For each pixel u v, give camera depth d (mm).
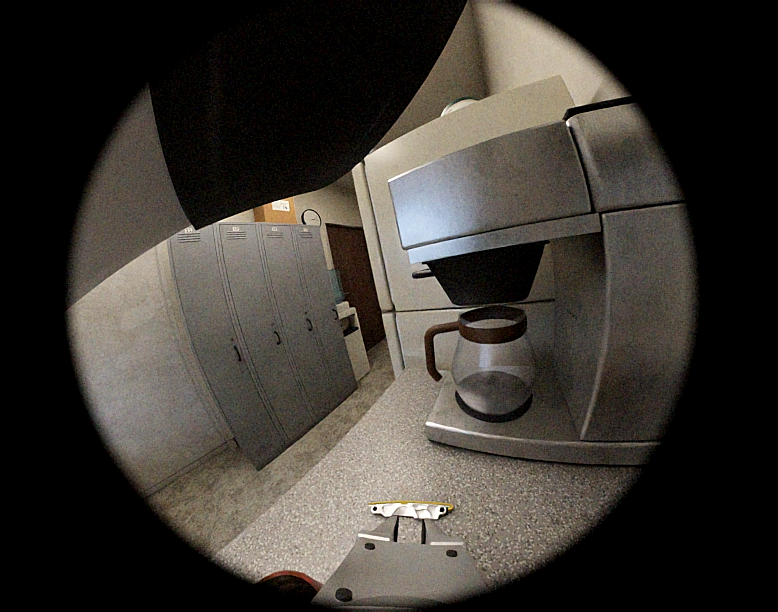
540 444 163
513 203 147
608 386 118
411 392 420
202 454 907
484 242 172
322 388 1500
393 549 55
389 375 2041
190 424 911
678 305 71
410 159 451
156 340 845
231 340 965
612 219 99
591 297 143
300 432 1239
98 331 535
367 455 262
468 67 831
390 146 471
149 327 816
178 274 740
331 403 1552
